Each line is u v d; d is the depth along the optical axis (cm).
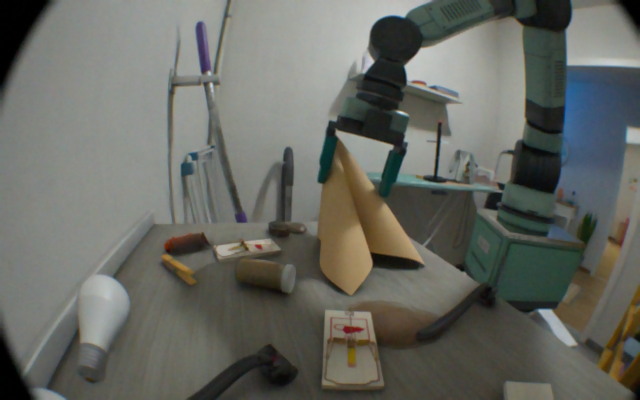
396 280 33.5
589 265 203.0
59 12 7.3
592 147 195.4
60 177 14.4
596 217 196.9
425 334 22.0
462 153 151.0
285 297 27.7
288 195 127.5
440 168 181.0
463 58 160.4
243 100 123.0
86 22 11.8
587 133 199.3
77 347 11.9
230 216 139.4
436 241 201.6
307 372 17.6
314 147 144.8
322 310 26.1
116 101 24.4
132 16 20.7
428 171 177.7
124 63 23.6
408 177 146.3
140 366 13.6
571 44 99.6
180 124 63.7
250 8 105.4
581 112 201.8
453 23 25.2
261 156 135.9
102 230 23.7
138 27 23.9
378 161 161.4
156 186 47.1
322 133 143.8
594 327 96.5
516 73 158.7
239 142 129.3
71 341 12.0
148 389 11.9
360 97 32.0
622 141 149.8
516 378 15.2
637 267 72.3
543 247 40.7
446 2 24.0
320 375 17.4
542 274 41.9
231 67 114.6
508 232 42.2
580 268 215.4
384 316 25.7
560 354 16.5
